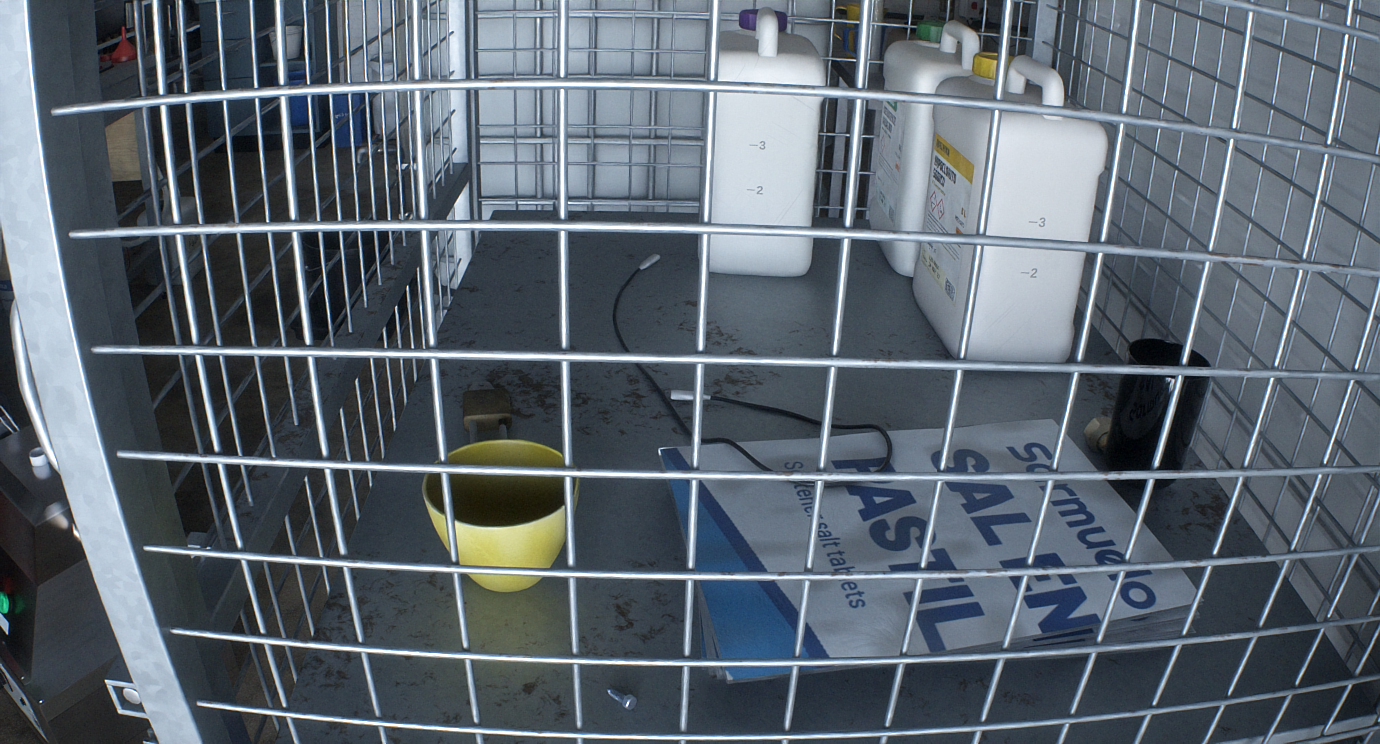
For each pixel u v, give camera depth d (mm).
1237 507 779
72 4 327
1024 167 860
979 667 598
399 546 684
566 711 558
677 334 1000
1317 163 705
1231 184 850
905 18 4921
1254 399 815
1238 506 778
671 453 752
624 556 689
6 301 2452
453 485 667
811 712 564
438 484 652
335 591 636
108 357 379
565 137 338
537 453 679
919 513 690
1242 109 768
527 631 617
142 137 2955
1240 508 779
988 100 332
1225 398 867
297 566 675
